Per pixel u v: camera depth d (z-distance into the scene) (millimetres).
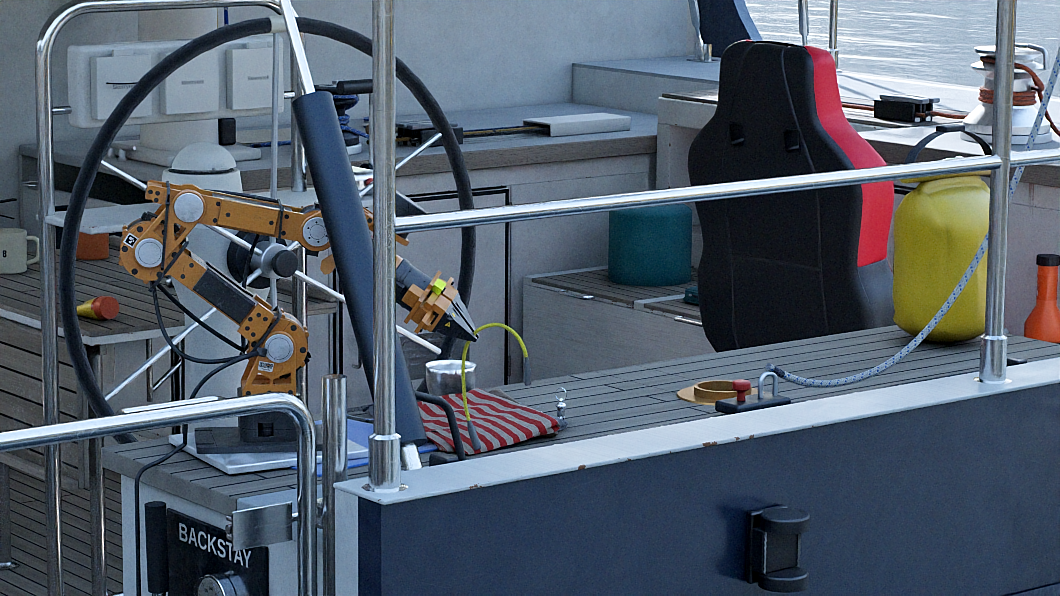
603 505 3511
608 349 7592
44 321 5283
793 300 5958
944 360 4635
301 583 3409
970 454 3932
